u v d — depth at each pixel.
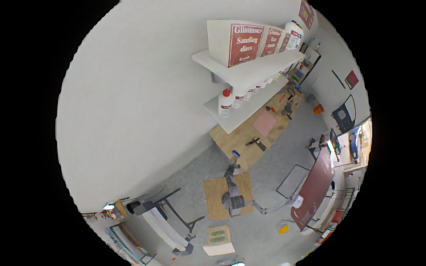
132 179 0.645
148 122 0.378
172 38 0.174
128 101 0.232
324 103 1.667
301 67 1.588
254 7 0.135
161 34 0.143
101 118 0.168
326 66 0.898
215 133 1.040
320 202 0.513
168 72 0.269
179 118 0.531
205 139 1.259
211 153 1.838
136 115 0.300
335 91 1.014
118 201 0.678
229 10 0.146
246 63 0.237
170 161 1.010
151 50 0.166
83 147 0.115
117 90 0.173
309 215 0.489
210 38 0.179
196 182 1.643
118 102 0.201
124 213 0.608
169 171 1.354
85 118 0.102
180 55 0.243
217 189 0.960
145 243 0.767
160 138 0.543
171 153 0.849
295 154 1.698
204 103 0.585
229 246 0.652
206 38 0.235
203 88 0.465
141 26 0.084
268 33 0.158
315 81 1.621
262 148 0.926
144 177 0.826
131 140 0.362
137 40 0.112
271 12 0.157
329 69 0.850
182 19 0.131
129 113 0.266
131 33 0.082
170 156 0.891
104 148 0.235
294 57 0.297
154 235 1.024
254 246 0.882
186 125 0.649
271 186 1.514
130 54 0.130
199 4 0.099
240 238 1.073
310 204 0.575
